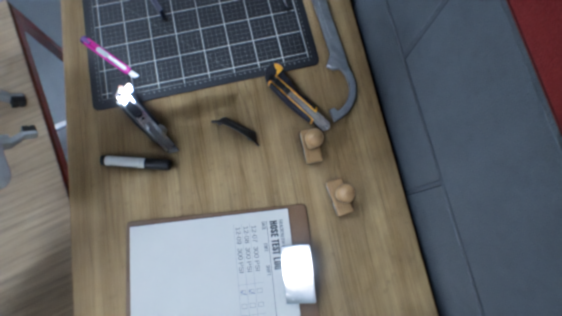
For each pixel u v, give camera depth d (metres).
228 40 0.649
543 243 0.310
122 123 0.611
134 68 0.635
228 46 0.646
